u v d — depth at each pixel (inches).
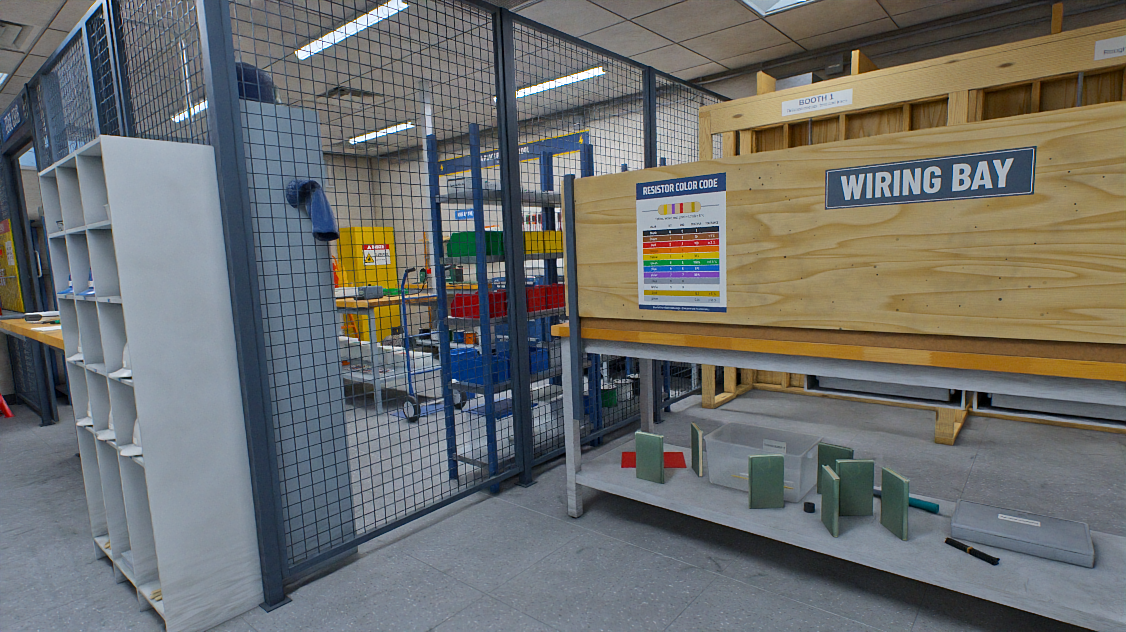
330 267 88.30
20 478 140.10
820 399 179.40
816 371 76.28
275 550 83.23
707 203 80.92
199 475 77.16
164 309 73.18
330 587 87.77
